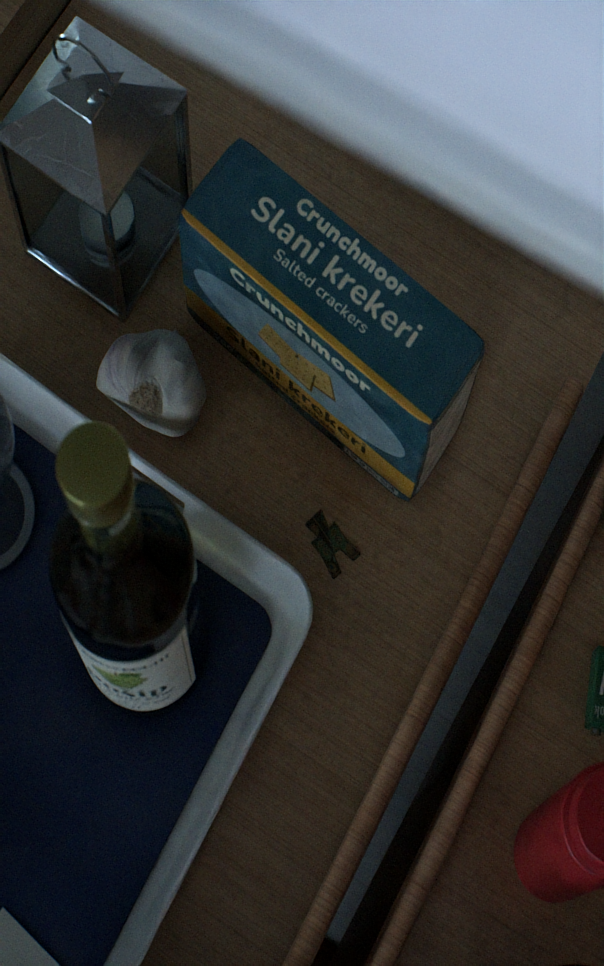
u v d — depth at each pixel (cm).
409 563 89.3
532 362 95.4
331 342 79.9
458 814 82.4
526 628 87.4
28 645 82.6
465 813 83.0
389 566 89.0
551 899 81.8
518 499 88.3
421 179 23.5
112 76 78.3
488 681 104.4
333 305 80.7
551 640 89.2
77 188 78.8
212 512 84.4
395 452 84.9
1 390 87.4
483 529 90.9
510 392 94.4
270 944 79.9
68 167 78.8
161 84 81.5
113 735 81.8
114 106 79.2
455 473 91.9
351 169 97.9
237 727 83.5
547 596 88.0
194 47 23.4
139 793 80.9
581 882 72.4
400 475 87.1
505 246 98.0
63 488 56.0
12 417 87.3
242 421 90.4
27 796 79.5
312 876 81.7
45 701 81.6
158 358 85.6
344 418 86.3
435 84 22.3
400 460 85.3
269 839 82.0
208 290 86.2
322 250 81.7
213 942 79.3
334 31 22.3
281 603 86.4
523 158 22.6
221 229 81.0
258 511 88.6
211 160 96.2
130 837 79.9
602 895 84.3
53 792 79.9
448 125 22.6
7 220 92.1
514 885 83.6
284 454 90.2
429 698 83.2
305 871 81.7
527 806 85.4
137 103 80.2
